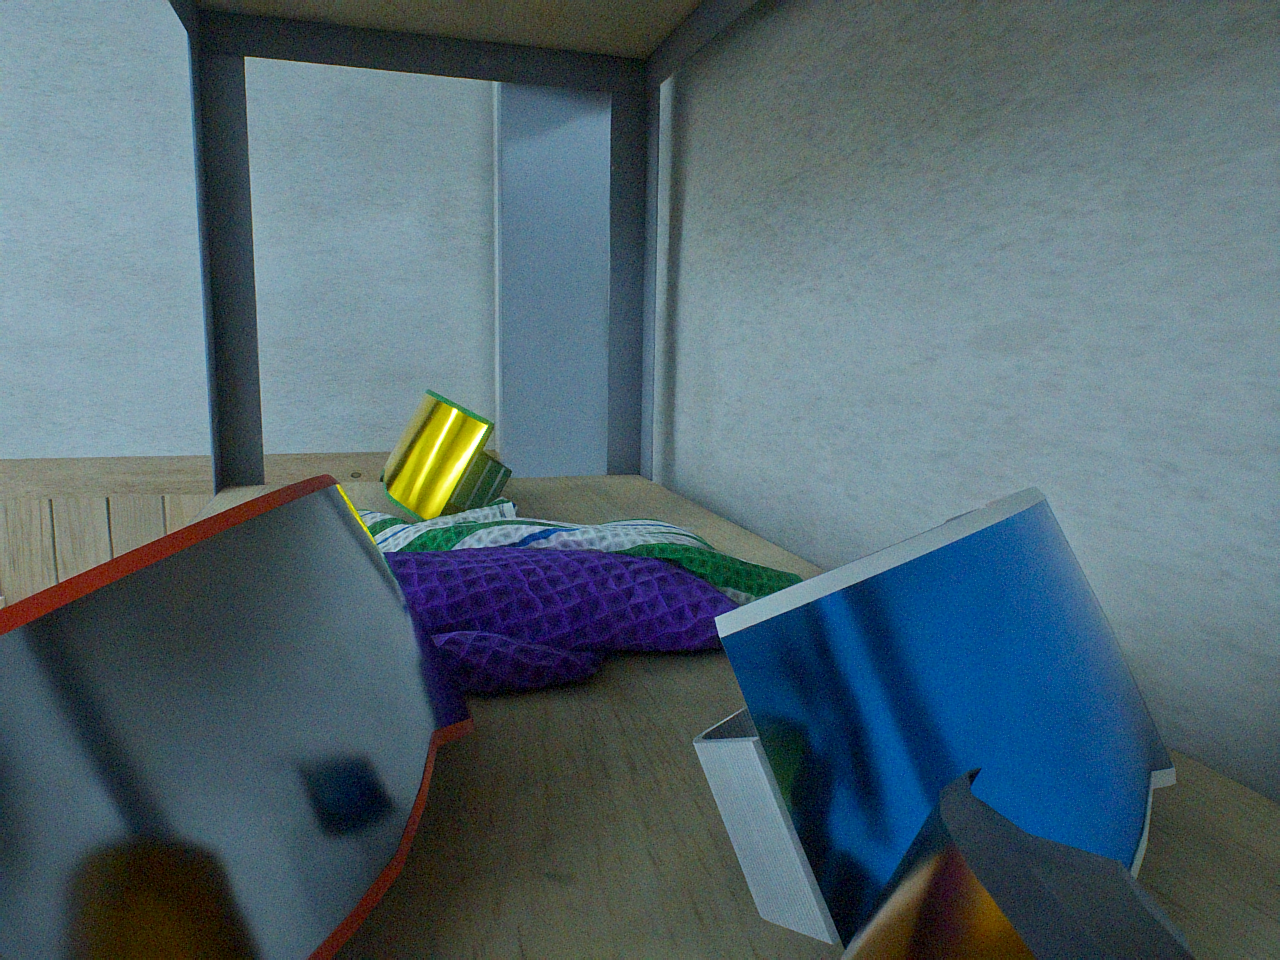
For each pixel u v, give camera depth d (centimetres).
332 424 205.4
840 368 56.6
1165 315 33.4
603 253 195.3
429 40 79.1
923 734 17.5
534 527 43.0
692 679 35.9
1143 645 34.8
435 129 202.1
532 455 197.6
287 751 17.9
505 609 36.6
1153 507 34.2
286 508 21.1
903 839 17.0
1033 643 19.6
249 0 71.4
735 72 71.2
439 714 23.4
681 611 38.3
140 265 189.3
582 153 190.7
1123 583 35.6
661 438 92.0
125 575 16.6
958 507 45.6
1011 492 41.7
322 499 23.2
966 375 44.7
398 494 65.5
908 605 18.4
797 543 63.1
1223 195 31.0
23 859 14.3
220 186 76.3
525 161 187.5
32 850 14.4
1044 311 39.4
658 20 74.3
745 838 19.0
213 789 16.4
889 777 17.2
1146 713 23.3
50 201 182.8
